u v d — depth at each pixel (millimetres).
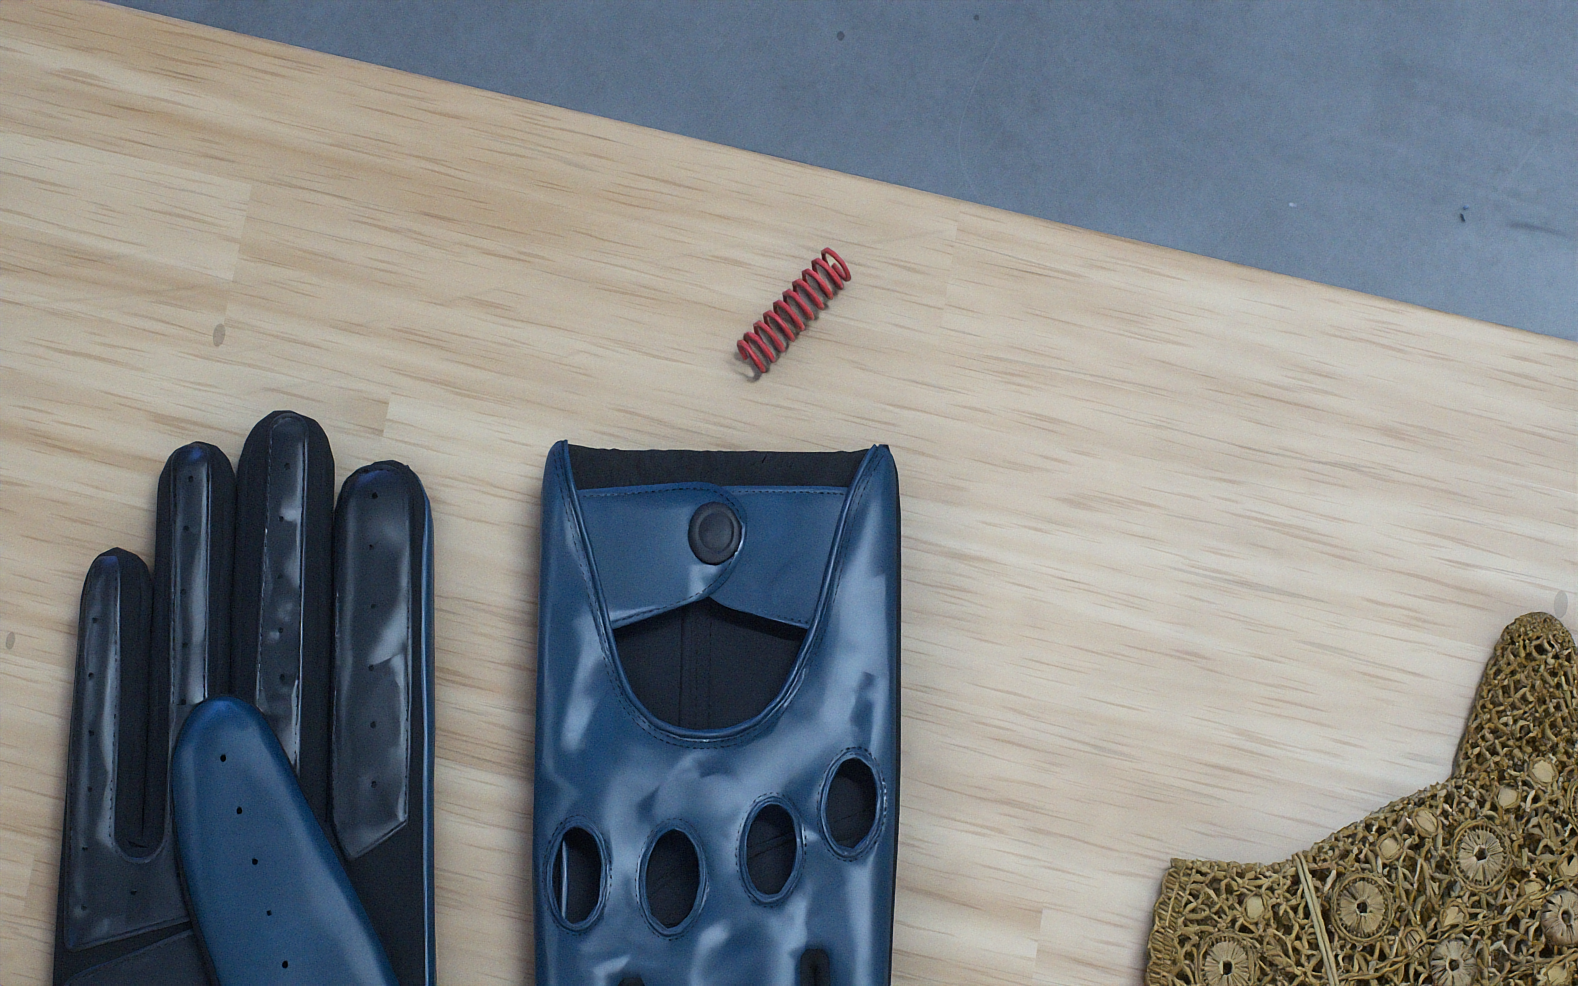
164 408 1286
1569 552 1276
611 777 1236
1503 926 1234
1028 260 1297
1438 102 2273
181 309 1294
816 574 1252
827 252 1287
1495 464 1282
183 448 1269
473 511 1279
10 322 1293
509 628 1270
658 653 1257
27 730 1263
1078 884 1252
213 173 1304
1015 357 1290
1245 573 1274
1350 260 2252
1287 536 1277
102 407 1286
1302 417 1286
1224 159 2265
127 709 1251
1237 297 1295
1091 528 1278
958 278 1296
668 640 1258
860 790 1247
